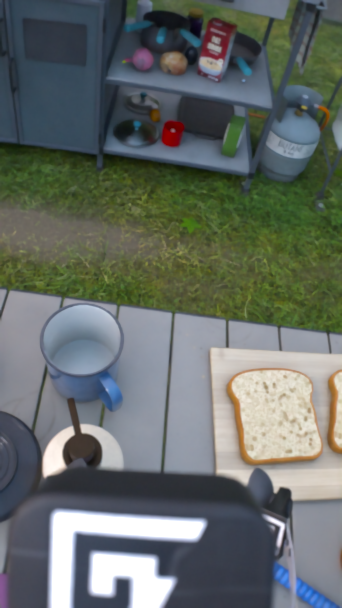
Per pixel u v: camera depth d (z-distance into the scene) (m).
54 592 0.077
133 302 1.430
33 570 0.078
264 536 0.079
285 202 1.817
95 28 1.270
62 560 0.078
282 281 1.571
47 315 0.564
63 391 0.490
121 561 0.078
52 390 0.510
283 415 0.512
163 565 0.078
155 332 0.576
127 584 0.077
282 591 0.423
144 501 0.080
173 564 0.078
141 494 0.083
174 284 1.499
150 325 0.581
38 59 1.355
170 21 1.601
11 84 1.388
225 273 1.562
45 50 1.330
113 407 0.461
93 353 0.542
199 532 0.079
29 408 0.493
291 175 1.858
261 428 0.499
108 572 0.078
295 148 1.730
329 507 0.481
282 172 1.836
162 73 1.484
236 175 1.877
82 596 0.077
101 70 1.381
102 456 0.337
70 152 1.795
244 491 0.091
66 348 0.539
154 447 0.492
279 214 1.770
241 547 0.078
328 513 0.476
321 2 1.267
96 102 1.479
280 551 0.217
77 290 1.425
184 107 1.890
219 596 0.077
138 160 1.832
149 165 1.808
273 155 1.791
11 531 0.079
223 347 0.579
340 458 0.505
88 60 1.356
